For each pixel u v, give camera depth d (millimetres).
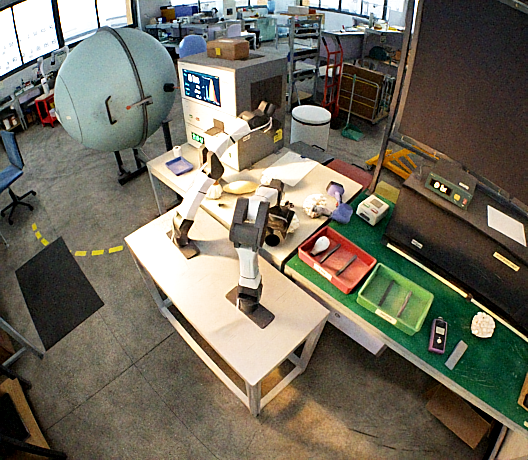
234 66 1287
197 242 1312
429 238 1103
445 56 878
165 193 2761
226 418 1416
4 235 2368
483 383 792
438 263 1123
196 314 1064
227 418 1417
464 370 846
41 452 909
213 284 1159
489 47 710
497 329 942
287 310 1079
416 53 964
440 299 1078
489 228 908
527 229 905
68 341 1673
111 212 2584
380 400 1452
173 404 1458
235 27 4810
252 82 1369
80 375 1515
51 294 1924
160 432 1330
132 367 1600
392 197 1867
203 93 1492
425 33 880
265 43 8035
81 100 1532
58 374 1492
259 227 793
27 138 4035
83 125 1656
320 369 1621
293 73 3600
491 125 887
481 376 814
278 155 1806
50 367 1516
